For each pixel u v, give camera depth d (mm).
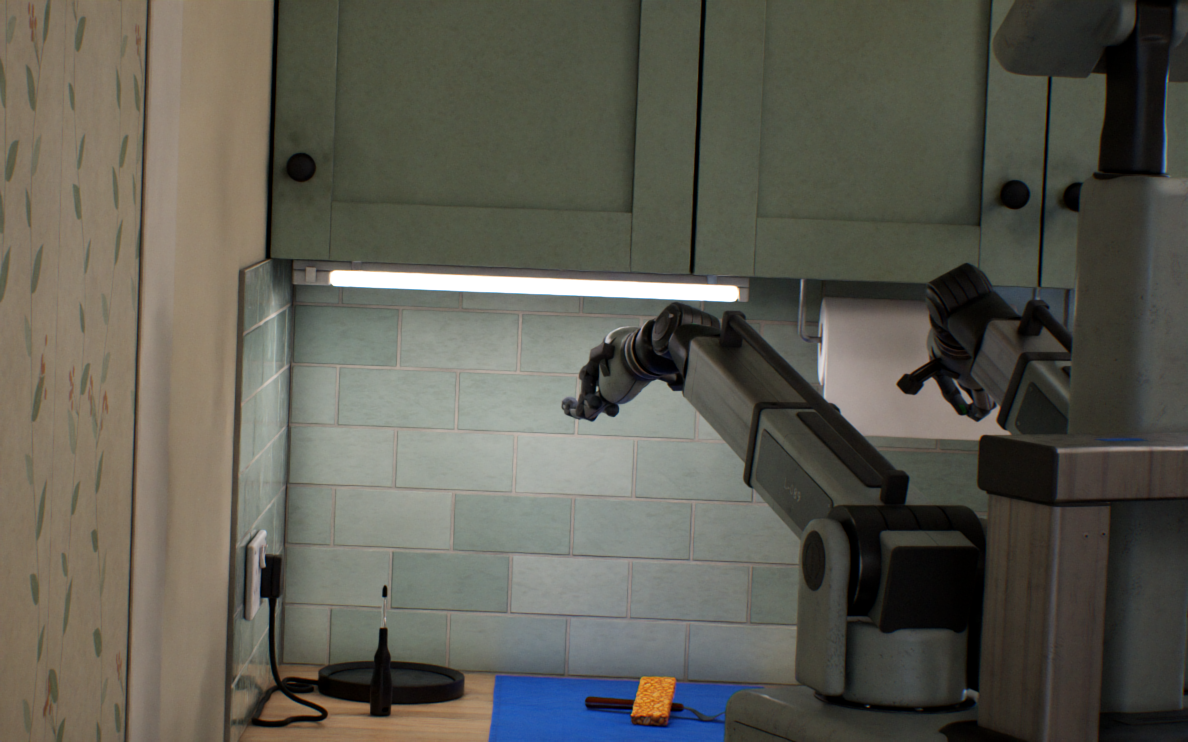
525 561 4217
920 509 3031
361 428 4213
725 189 3859
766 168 3864
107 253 2567
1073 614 2797
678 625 4216
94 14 2448
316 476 4218
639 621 4219
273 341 3956
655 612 4216
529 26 3861
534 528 4214
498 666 4228
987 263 3855
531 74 3865
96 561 2575
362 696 3997
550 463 4207
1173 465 2827
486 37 3864
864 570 2980
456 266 3904
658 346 3591
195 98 3116
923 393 3935
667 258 3868
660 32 3849
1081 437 2873
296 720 3853
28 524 2242
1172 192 2945
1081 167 3843
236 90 3483
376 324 4201
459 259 3876
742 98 3851
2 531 2139
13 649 2201
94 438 2537
